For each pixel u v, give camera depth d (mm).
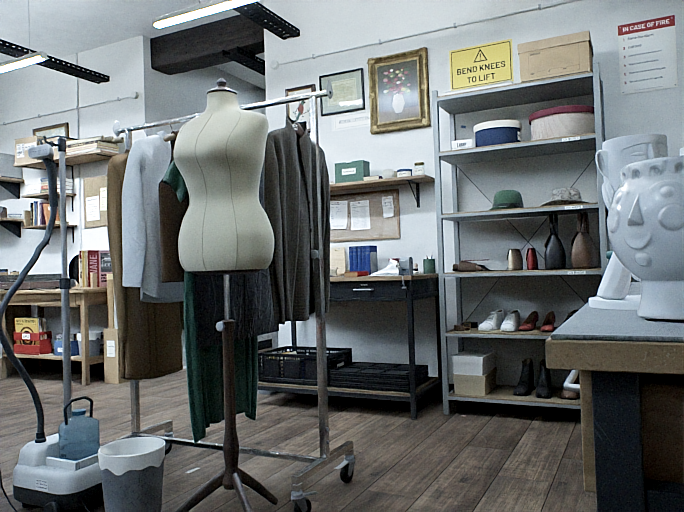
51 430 3510
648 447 559
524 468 2606
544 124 3368
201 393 2393
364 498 2329
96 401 4274
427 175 3876
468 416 3518
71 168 5702
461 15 3984
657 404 556
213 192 1997
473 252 3938
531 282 3769
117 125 2866
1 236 6176
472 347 3938
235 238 1948
